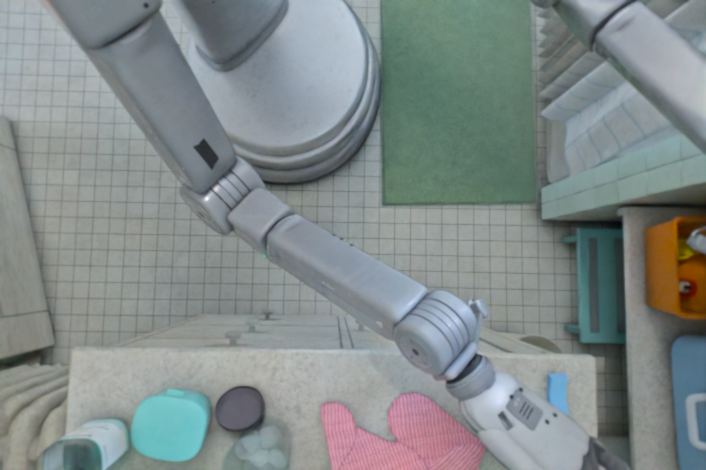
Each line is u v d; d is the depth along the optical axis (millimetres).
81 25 527
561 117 1496
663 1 1005
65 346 1619
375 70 1493
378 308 642
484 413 601
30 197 1657
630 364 1216
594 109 1361
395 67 1693
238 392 789
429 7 1710
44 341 1553
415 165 1667
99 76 1690
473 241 1654
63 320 1626
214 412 788
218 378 792
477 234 1656
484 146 1673
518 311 1637
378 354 796
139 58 597
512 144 1674
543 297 1641
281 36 1415
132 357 794
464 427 786
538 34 1712
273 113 1397
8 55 1694
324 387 792
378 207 1661
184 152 707
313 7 1422
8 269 1465
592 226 1661
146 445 716
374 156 1675
